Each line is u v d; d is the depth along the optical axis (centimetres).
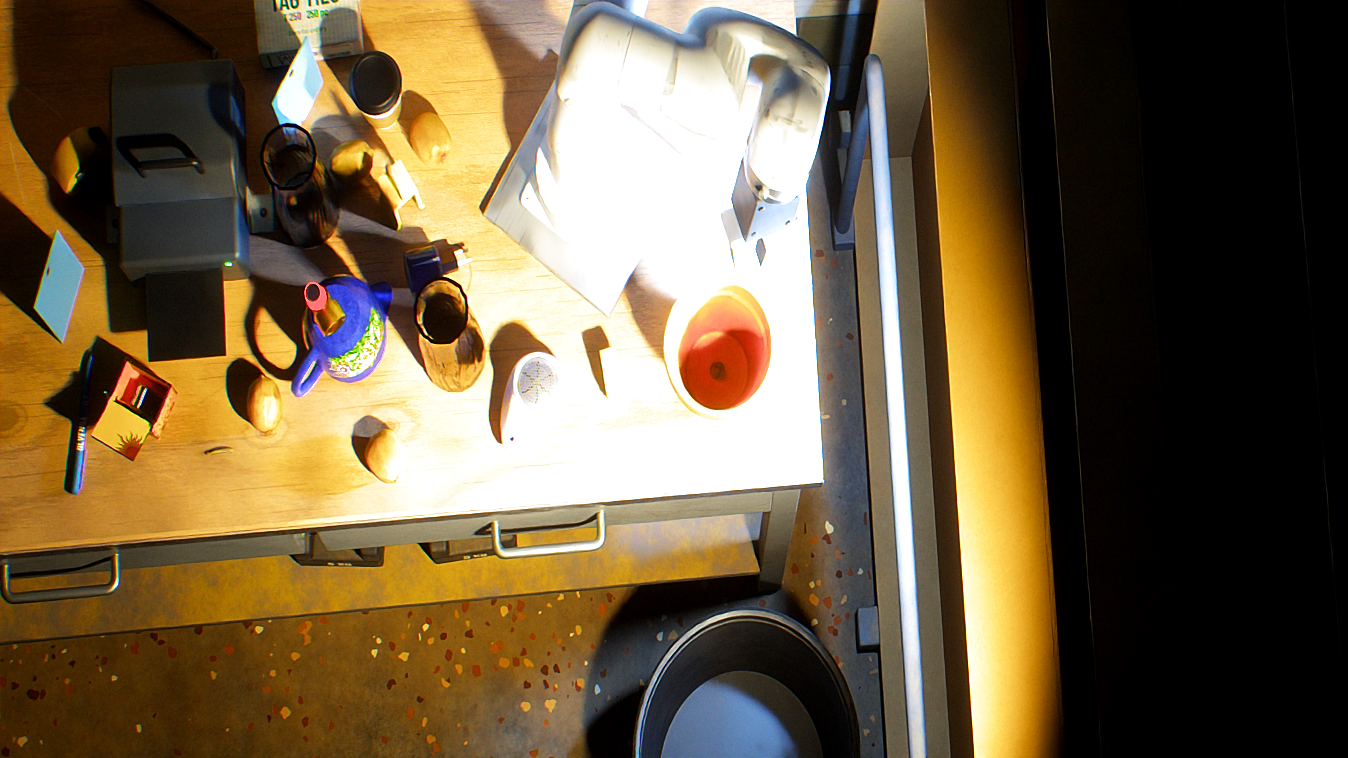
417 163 365.4
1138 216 338.6
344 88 365.6
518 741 446.4
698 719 450.3
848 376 462.5
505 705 447.0
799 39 319.4
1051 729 327.7
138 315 357.6
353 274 362.1
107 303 357.4
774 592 454.9
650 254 367.6
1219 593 452.8
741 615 423.7
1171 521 333.4
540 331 364.2
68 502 353.0
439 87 367.3
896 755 449.4
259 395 353.3
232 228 350.9
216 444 356.5
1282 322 399.3
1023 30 414.1
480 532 376.8
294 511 356.5
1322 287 340.3
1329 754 384.3
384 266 362.8
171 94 349.5
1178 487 462.2
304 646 444.3
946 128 337.1
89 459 354.1
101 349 356.4
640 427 364.0
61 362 355.5
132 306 357.7
